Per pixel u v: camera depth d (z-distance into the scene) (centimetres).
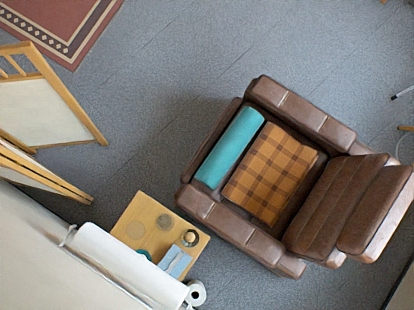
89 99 354.5
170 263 270.8
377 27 365.2
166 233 280.3
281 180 295.2
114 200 343.1
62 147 348.8
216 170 291.6
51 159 347.3
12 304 104.4
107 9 365.0
